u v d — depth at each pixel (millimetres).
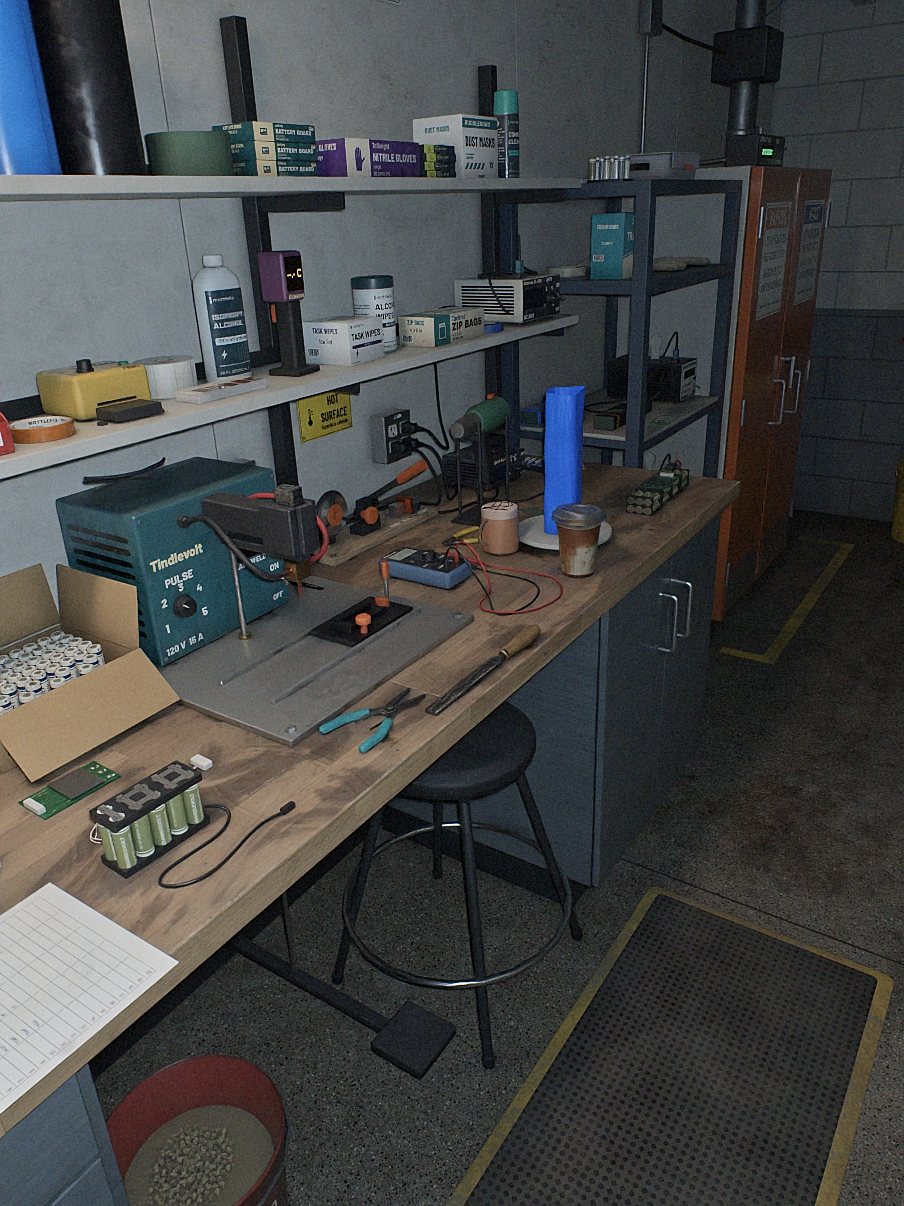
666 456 2971
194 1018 1893
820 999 1859
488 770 1638
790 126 4169
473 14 2177
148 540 1345
